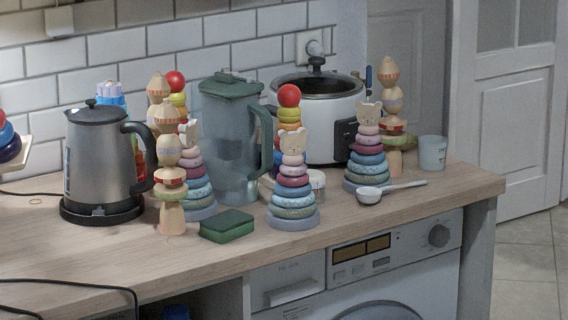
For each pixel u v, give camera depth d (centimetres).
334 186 258.6
